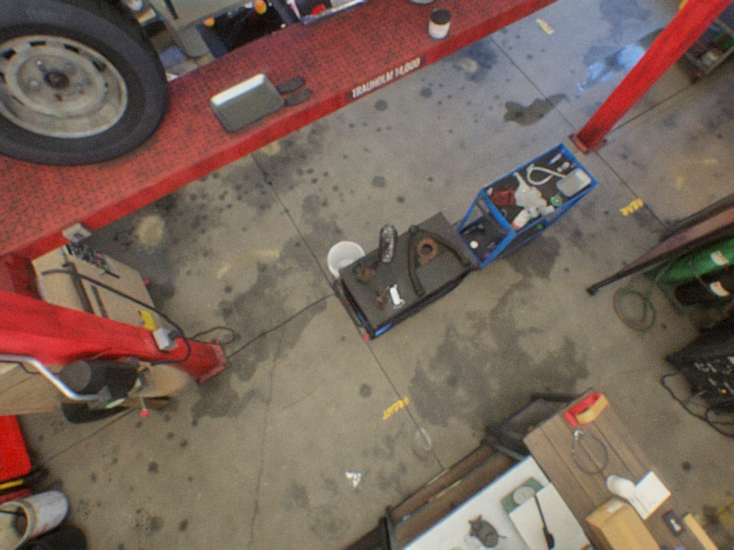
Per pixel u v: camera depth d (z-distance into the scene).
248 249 3.432
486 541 1.870
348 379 3.097
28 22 1.098
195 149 1.692
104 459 2.906
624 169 3.714
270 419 3.001
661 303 3.309
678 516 2.065
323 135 3.808
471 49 4.159
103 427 2.986
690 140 3.822
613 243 3.477
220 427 2.981
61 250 2.295
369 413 3.020
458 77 4.041
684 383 3.107
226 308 3.268
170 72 4.034
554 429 2.194
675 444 2.967
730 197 2.951
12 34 1.111
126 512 2.800
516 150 3.771
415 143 3.787
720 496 2.860
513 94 3.979
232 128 1.711
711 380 2.768
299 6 3.522
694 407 3.051
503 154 3.756
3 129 1.308
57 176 1.645
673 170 3.715
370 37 1.896
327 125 3.845
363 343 3.186
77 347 1.620
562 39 4.212
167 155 1.681
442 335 3.211
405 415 3.017
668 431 2.995
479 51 4.151
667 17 4.322
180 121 1.736
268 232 3.485
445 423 3.001
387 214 3.549
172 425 2.983
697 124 3.881
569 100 3.961
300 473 2.887
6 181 1.636
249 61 1.844
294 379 3.094
